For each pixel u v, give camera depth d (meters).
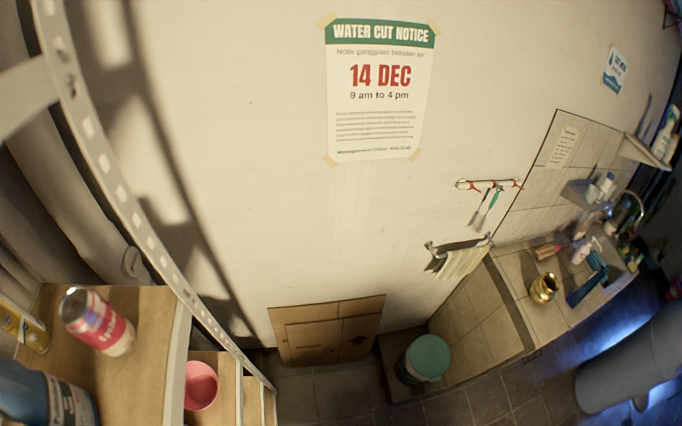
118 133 0.436
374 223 0.706
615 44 0.256
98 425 0.201
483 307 0.874
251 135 0.489
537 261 0.788
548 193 0.684
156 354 0.294
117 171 0.221
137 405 0.238
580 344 1.098
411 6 0.323
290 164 0.547
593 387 0.719
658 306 0.908
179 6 0.295
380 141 0.522
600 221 0.886
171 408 0.245
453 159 0.568
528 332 0.605
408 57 0.393
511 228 0.804
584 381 0.826
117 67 0.343
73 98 0.161
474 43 0.363
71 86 0.142
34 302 0.327
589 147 0.534
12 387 0.107
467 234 0.801
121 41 0.311
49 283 0.365
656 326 0.392
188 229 0.654
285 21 0.342
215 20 0.325
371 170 0.576
